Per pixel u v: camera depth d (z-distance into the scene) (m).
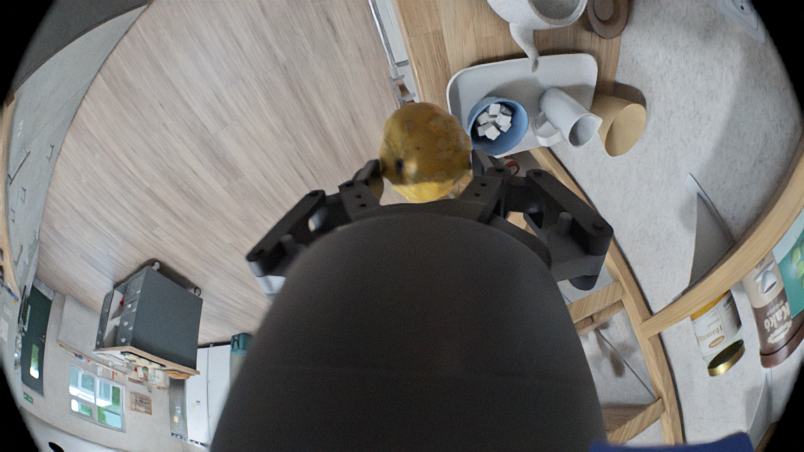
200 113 0.968
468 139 0.150
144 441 2.187
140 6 0.330
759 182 0.081
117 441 1.540
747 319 0.109
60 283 1.404
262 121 1.126
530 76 0.313
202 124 1.018
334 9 0.788
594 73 0.292
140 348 1.208
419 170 0.139
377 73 1.074
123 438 1.729
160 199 1.266
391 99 1.199
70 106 0.354
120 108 0.705
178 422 2.730
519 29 0.221
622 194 0.435
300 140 1.275
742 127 0.089
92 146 0.733
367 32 0.903
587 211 0.081
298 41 0.865
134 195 1.152
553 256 0.077
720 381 0.143
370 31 0.902
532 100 0.348
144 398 2.754
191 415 2.789
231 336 3.352
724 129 0.127
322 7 0.768
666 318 0.173
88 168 0.808
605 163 0.464
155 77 0.708
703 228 0.192
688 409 0.213
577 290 0.763
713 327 0.125
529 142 0.408
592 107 0.337
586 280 0.079
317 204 0.124
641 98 0.282
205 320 2.829
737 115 0.091
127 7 0.265
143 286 1.437
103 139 0.758
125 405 2.232
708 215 0.195
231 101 0.986
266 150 1.266
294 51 0.897
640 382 0.417
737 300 0.139
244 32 0.750
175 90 0.815
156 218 1.369
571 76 0.311
